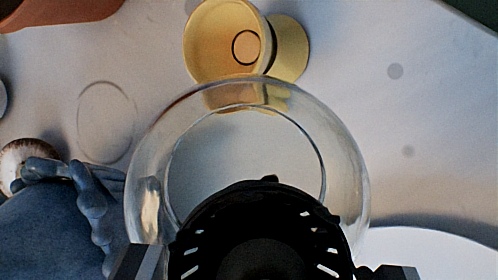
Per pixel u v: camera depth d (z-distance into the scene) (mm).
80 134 462
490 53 315
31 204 353
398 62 339
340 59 356
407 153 339
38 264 334
